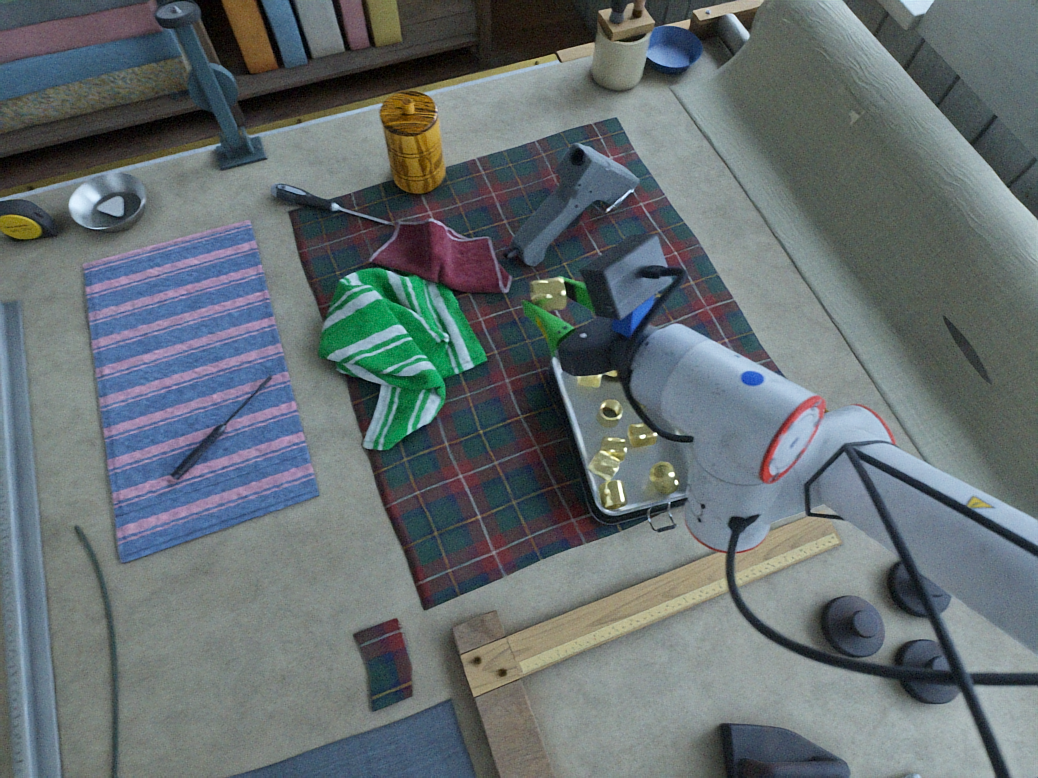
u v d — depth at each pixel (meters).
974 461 0.932
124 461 0.901
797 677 0.807
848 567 0.866
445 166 1.147
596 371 0.607
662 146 1.179
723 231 1.100
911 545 0.480
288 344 0.989
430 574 0.848
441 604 0.834
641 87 1.242
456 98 1.219
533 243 1.000
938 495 0.452
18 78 2.013
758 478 0.508
